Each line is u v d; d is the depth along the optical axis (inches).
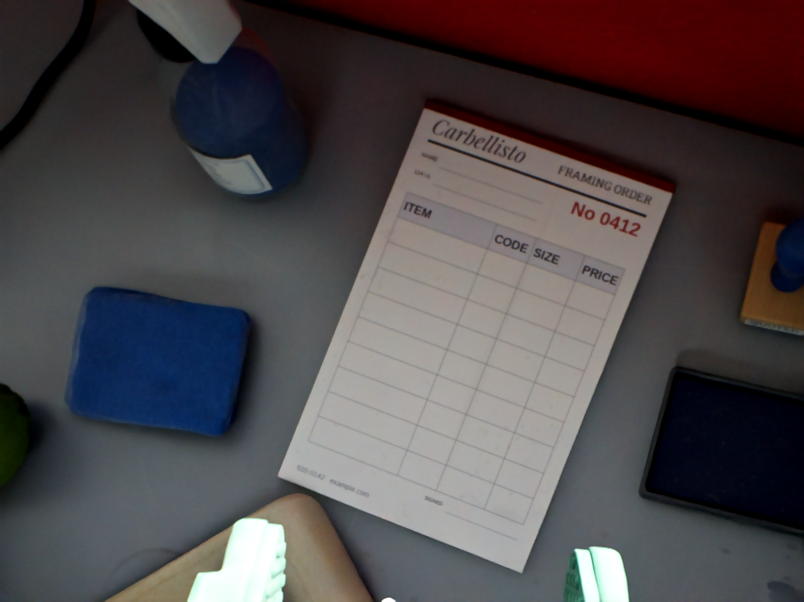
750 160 23.84
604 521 23.83
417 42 25.31
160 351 24.17
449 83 24.65
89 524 25.09
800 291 23.02
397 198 24.39
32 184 25.62
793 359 23.55
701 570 23.56
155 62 25.43
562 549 23.90
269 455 24.71
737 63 22.08
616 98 24.22
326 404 24.36
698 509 23.20
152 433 25.03
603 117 24.23
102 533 25.05
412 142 24.42
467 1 22.98
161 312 24.22
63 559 25.12
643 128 24.13
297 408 24.69
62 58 25.44
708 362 23.74
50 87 25.68
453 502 23.95
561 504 23.95
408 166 24.40
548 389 23.83
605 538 23.81
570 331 23.84
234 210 25.06
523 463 23.82
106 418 24.51
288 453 24.40
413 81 24.74
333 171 24.85
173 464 24.94
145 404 24.14
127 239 25.31
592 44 23.08
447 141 24.33
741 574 23.46
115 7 25.60
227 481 24.79
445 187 24.29
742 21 20.69
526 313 23.96
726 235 23.82
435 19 24.08
